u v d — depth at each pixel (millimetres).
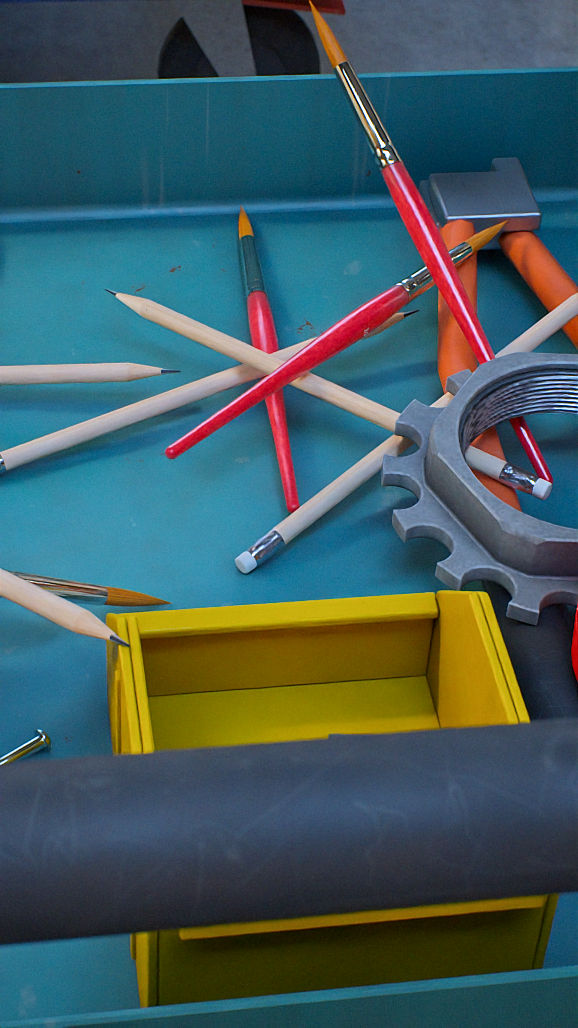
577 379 673
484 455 668
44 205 817
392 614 593
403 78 803
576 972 469
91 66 2573
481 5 2762
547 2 2779
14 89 780
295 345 728
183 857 282
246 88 795
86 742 598
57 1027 451
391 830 287
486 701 544
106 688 615
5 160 800
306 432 718
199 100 796
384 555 669
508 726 301
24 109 786
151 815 283
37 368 712
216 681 608
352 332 706
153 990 493
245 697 610
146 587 651
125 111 794
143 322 765
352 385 741
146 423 718
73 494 685
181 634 585
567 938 551
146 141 804
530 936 502
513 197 789
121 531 672
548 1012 477
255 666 606
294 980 499
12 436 708
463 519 632
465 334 700
